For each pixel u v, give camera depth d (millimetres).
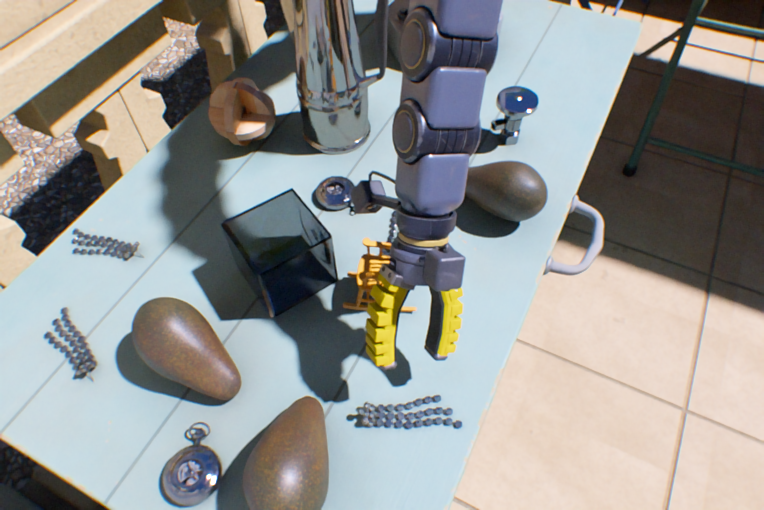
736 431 1005
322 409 476
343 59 594
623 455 983
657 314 1148
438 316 453
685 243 1252
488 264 584
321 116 643
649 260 1228
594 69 775
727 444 989
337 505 448
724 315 1142
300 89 635
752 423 1010
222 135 666
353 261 590
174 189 659
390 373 514
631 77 1608
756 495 939
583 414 1028
